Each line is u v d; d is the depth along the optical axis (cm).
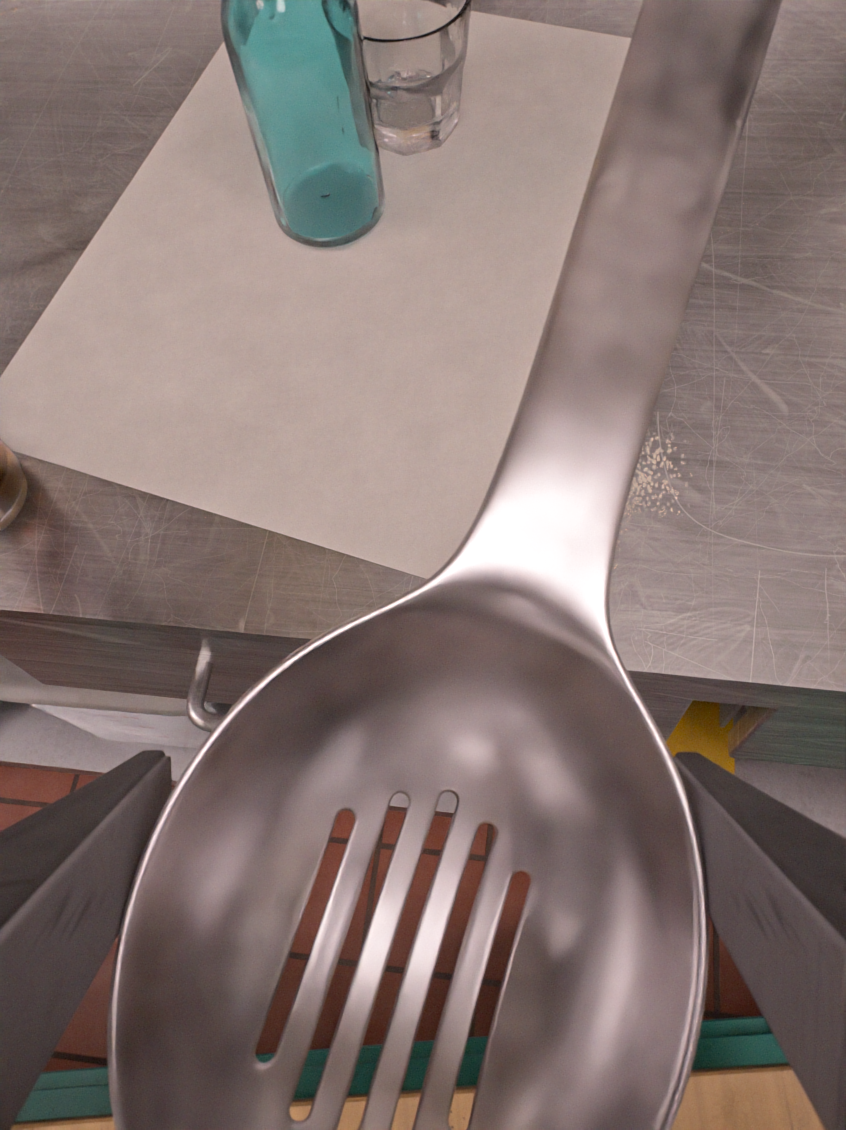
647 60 15.8
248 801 14.3
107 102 63.9
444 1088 14.1
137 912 12.4
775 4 16.5
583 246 14.7
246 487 49.6
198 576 47.6
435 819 129.5
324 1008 120.2
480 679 14.9
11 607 47.6
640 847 14.0
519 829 15.3
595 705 14.1
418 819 15.5
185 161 60.8
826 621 44.3
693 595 45.3
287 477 49.7
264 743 14.1
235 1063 13.6
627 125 15.4
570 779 14.9
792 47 61.5
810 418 49.2
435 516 48.1
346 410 51.4
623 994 13.6
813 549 45.9
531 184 57.7
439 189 58.1
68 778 135.7
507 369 51.8
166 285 56.2
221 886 14.0
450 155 59.3
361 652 14.2
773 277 53.4
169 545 48.6
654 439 49.3
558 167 58.2
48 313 55.9
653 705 52.9
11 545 49.2
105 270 57.1
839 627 44.1
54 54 66.5
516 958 14.8
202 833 13.6
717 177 15.2
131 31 67.0
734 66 15.9
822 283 53.0
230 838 14.1
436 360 52.4
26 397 53.3
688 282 14.7
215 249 57.2
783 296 52.8
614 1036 13.4
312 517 48.6
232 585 47.3
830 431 48.8
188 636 47.8
